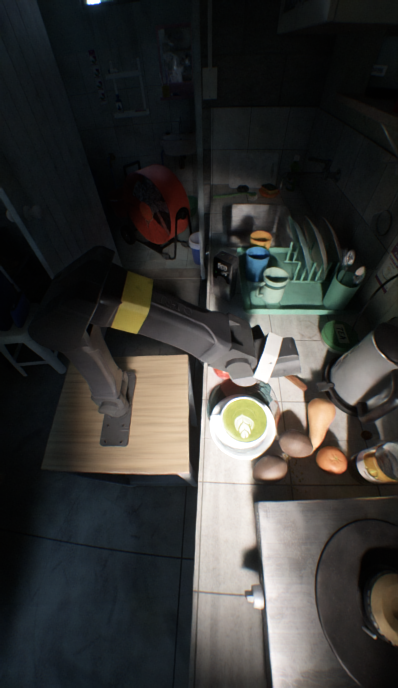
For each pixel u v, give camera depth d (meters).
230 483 0.513
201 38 0.911
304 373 0.660
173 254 2.335
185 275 2.138
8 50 0.758
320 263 0.866
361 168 0.760
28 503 1.150
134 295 0.268
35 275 2.159
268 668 0.308
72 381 0.666
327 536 0.376
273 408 0.605
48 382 1.578
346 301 0.728
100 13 1.613
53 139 1.071
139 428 0.581
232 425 0.525
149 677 0.771
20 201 0.893
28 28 0.839
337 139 0.906
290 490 0.495
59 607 0.902
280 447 0.551
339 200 0.920
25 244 1.873
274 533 0.386
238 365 0.346
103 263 0.265
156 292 0.294
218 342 0.318
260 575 0.386
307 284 0.857
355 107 0.476
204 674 0.334
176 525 1.082
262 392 0.633
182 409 0.605
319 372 0.659
